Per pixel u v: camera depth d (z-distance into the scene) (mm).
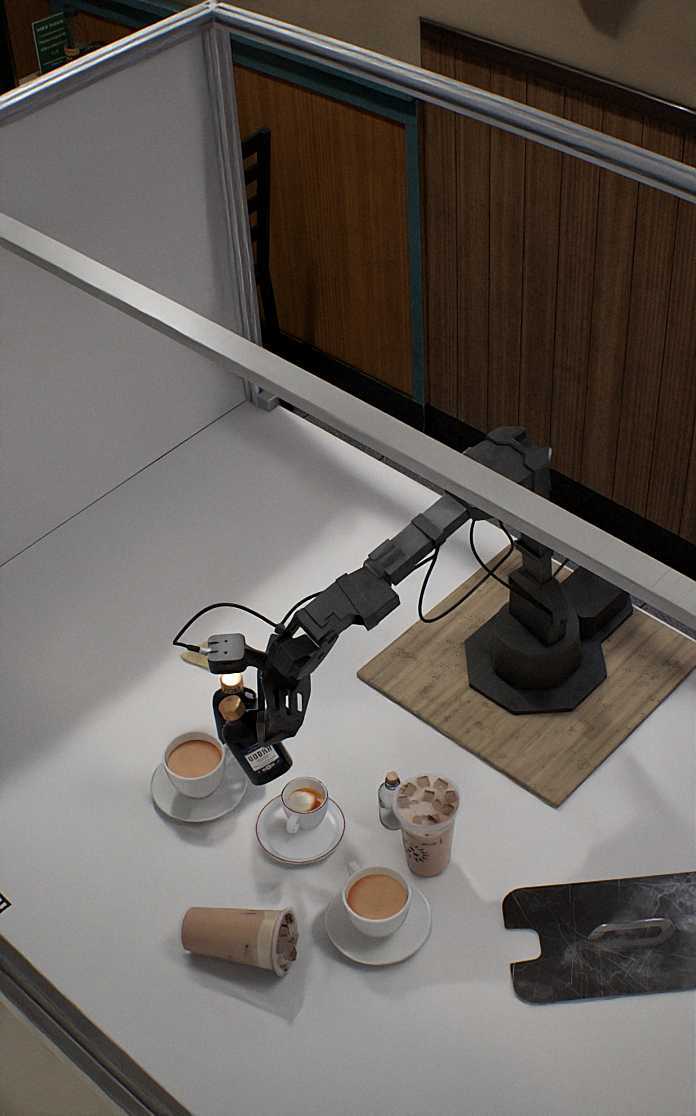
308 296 3783
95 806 2059
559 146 1823
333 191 3474
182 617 2316
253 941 1807
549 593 2045
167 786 2066
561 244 3061
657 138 2718
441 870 1939
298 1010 1810
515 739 2091
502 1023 1779
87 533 2470
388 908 1838
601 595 2209
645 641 2209
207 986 1842
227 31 2150
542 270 3145
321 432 2624
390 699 2171
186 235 2385
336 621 1801
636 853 1948
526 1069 1731
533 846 1968
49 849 2009
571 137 1800
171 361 2504
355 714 2155
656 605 1205
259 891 1943
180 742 2047
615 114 2757
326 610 1805
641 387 3130
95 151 2154
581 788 2033
